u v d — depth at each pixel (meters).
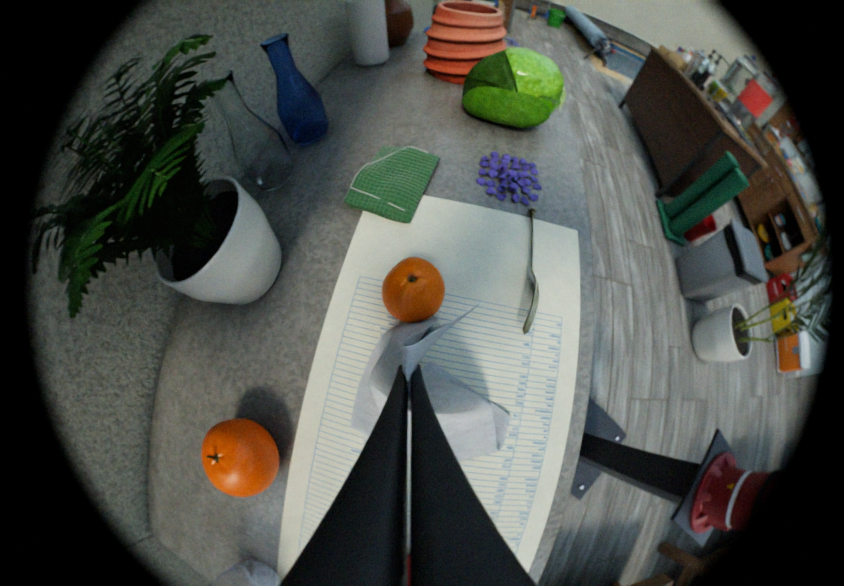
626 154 1.500
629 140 1.578
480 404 0.168
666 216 1.267
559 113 0.377
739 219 1.400
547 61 0.250
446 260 0.266
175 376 0.211
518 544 0.164
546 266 0.266
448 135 0.338
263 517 0.165
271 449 0.171
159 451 0.173
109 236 0.080
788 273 0.954
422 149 0.326
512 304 0.251
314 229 0.279
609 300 1.089
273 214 0.287
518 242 0.276
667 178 1.225
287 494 0.178
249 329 0.237
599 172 1.396
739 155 0.725
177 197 0.109
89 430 0.093
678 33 2.023
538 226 0.284
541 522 0.172
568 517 0.736
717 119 0.700
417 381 0.093
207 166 0.247
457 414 0.190
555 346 0.236
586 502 0.756
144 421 0.177
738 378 0.894
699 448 0.777
